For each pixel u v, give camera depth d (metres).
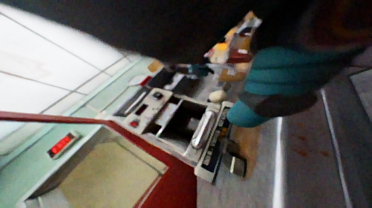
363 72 0.092
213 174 0.160
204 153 0.181
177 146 0.255
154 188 0.316
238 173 0.097
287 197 0.060
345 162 0.065
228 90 0.533
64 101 1.091
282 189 0.063
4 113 0.403
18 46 0.724
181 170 0.486
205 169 0.166
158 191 0.302
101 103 1.112
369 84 0.084
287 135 0.079
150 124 0.294
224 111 0.225
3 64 0.705
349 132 0.074
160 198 0.280
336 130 0.077
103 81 1.363
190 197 0.327
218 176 0.151
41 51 0.820
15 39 0.703
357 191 0.057
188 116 0.525
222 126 0.205
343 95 0.091
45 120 0.482
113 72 1.430
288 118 0.087
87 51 1.075
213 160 0.171
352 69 0.106
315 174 0.063
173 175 0.417
